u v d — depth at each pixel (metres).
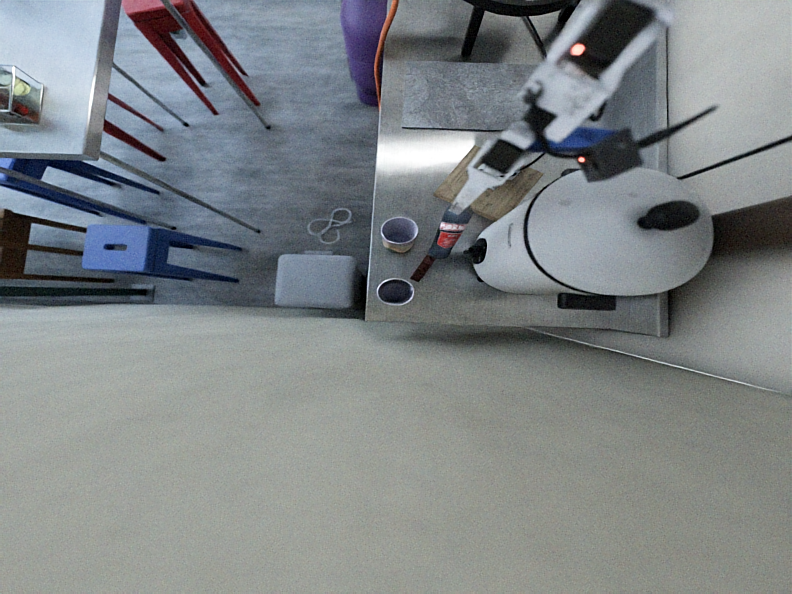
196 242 0.977
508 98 0.455
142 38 1.320
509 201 0.430
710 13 0.332
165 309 0.941
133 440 0.140
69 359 0.284
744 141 0.291
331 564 0.079
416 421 0.171
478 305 0.434
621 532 0.094
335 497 0.105
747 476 0.127
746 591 0.076
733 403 0.220
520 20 0.469
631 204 0.224
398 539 0.088
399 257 0.439
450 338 0.508
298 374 0.259
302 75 1.308
